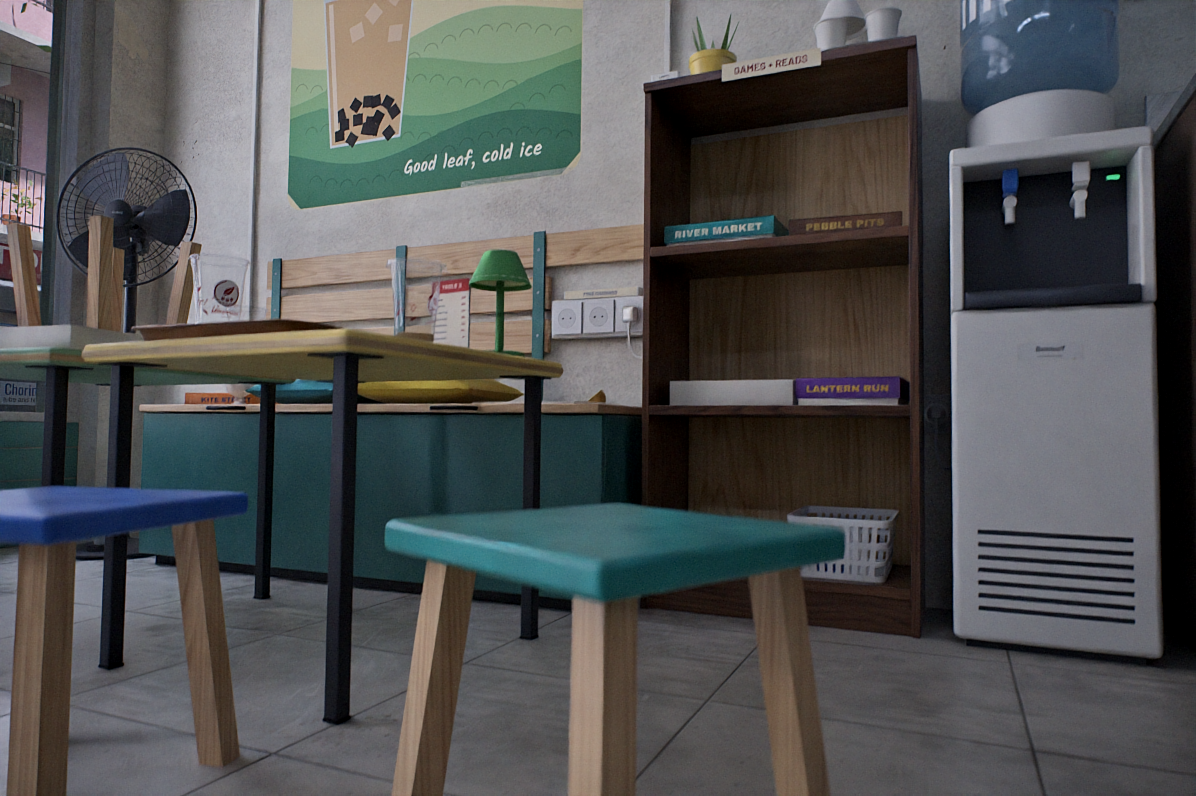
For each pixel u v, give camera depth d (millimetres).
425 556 616
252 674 1215
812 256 1704
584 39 2153
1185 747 973
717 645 1411
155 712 1050
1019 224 1497
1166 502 1500
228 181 2678
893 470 1771
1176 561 1436
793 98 1764
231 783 844
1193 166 1316
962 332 1435
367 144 2441
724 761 916
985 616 1398
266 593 1749
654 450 1741
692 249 1686
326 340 1011
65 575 711
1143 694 1171
